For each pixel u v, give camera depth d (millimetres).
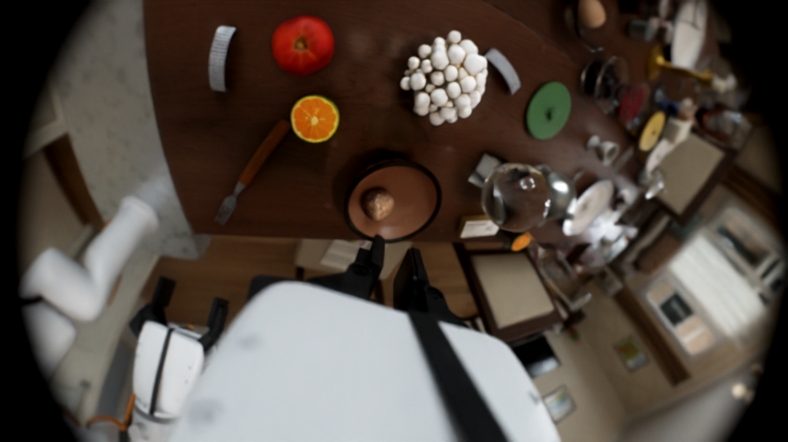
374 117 285
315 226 385
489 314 690
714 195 1652
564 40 245
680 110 307
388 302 2151
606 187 499
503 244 1954
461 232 465
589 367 3067
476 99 226
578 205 536
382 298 978
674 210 618
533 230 563
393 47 229
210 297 1527
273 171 298
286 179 313
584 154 418
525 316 711
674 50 246
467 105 223
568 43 249
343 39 210
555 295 3667
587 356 3255
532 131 345
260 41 186
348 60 228
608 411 2396
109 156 289
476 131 333
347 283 89
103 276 255
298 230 382
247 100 225
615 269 2559
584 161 433
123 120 265
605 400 2558
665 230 2210
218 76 180
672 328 2104
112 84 213
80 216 697
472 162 372
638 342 2568
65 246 585
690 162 530
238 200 311
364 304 72
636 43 247
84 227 734
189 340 192
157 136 318
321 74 232
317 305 61
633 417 2208
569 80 293
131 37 184
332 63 226
